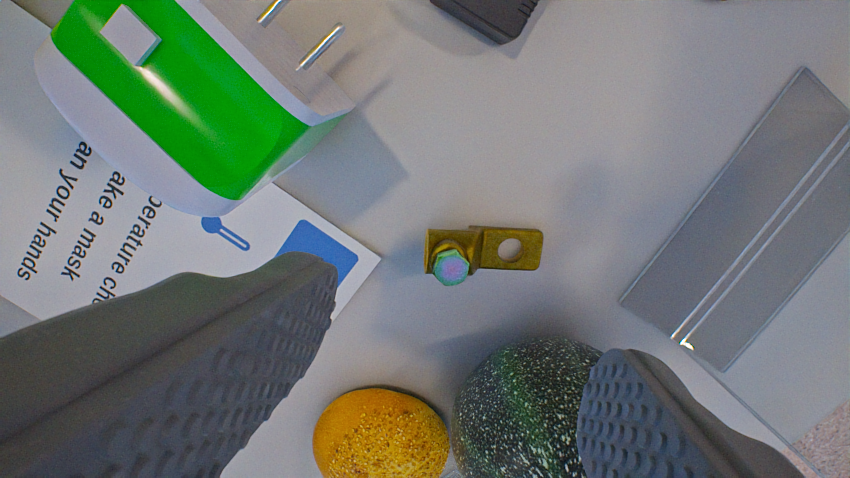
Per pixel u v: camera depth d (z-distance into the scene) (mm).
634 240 237
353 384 258
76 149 209
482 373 215
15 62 196
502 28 181
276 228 225
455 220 230
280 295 69
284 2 142
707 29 205
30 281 229
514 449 183
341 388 258
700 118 218
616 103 215
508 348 219
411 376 257
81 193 216
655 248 239
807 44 209
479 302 245
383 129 215
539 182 226
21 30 192
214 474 58
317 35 201
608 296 247
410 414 240
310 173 220
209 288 62
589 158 223
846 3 203
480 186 225
